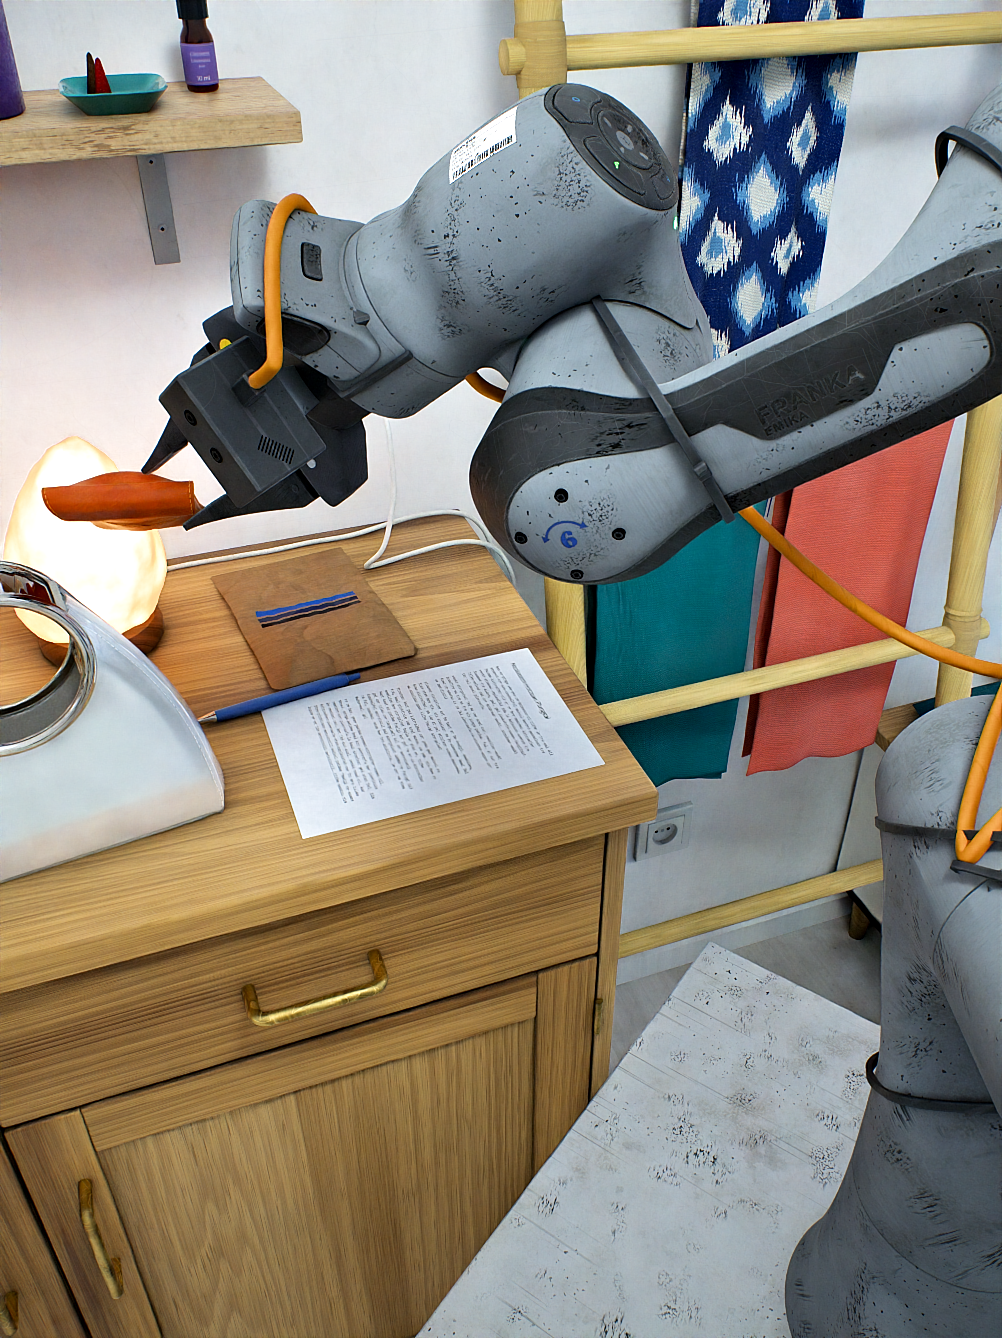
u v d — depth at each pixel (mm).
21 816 794
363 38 987
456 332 558
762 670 1267
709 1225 743
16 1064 837
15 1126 877
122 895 805
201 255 1038
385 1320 1238
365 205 1064
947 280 438
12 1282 973
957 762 524
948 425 1215
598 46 941
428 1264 1205
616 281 543
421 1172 1107
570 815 871
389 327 558
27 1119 872
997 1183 530
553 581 1124
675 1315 698
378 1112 1030
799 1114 806
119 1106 900
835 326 456
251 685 999
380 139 1037
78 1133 901
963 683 1357
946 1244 559
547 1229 741
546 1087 1090
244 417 569
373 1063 980
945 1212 548
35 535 942
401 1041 977
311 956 882
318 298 554
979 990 462
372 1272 1175
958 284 437
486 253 519
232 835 852
